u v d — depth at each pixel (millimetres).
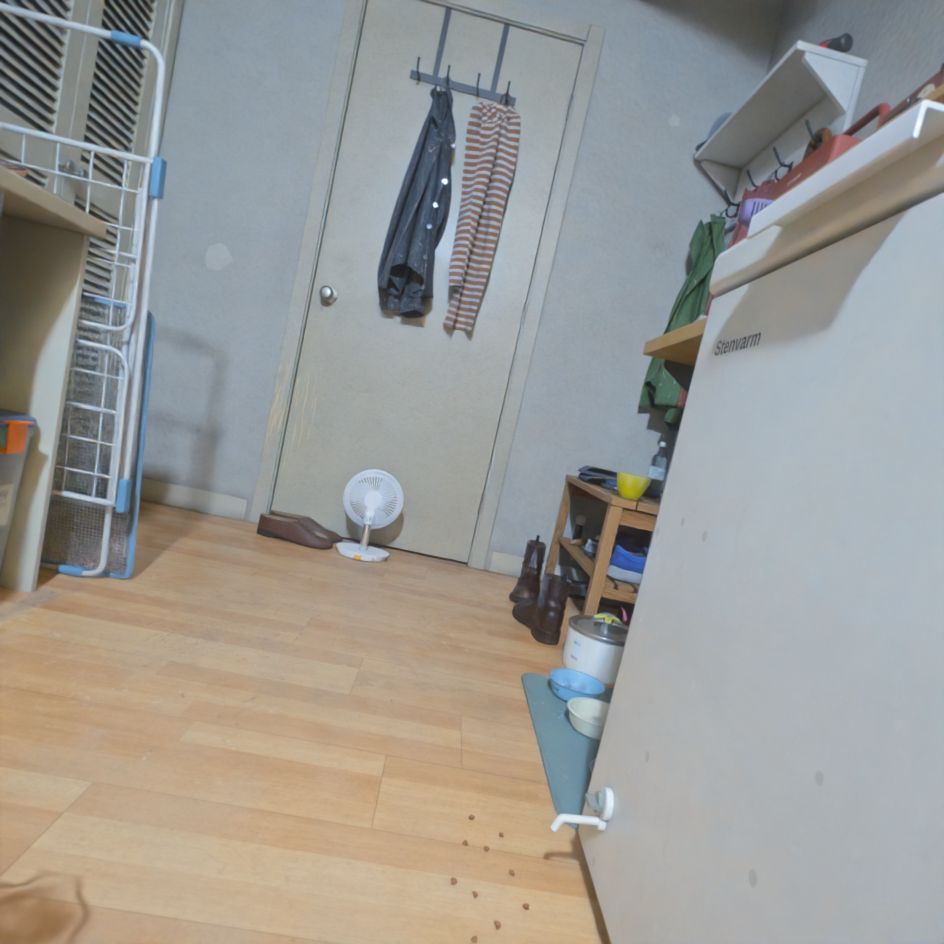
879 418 449
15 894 654
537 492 2586
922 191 459
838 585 454
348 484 2358
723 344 753
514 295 2501
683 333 1435
